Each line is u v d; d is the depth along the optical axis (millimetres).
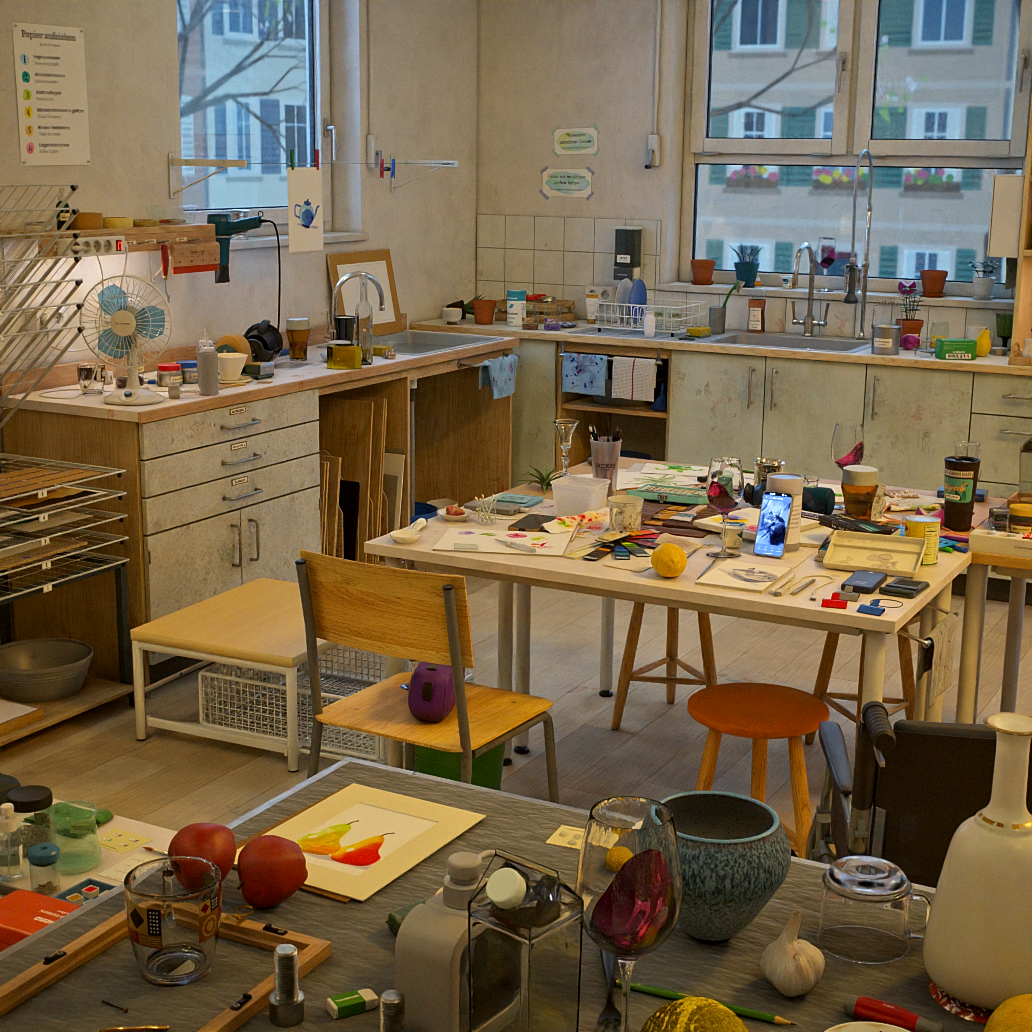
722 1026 1198
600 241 7039
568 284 7153
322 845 1697
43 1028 1344
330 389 5491
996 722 1370
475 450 6778
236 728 4385
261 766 4307
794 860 1685
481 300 6950
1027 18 6142
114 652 4854
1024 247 5889
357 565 3201
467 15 7041
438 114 6926
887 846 2387
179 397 4869
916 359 5899
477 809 1804
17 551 4402
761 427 6264
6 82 4774
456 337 6638
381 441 5891
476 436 6762
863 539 3570
